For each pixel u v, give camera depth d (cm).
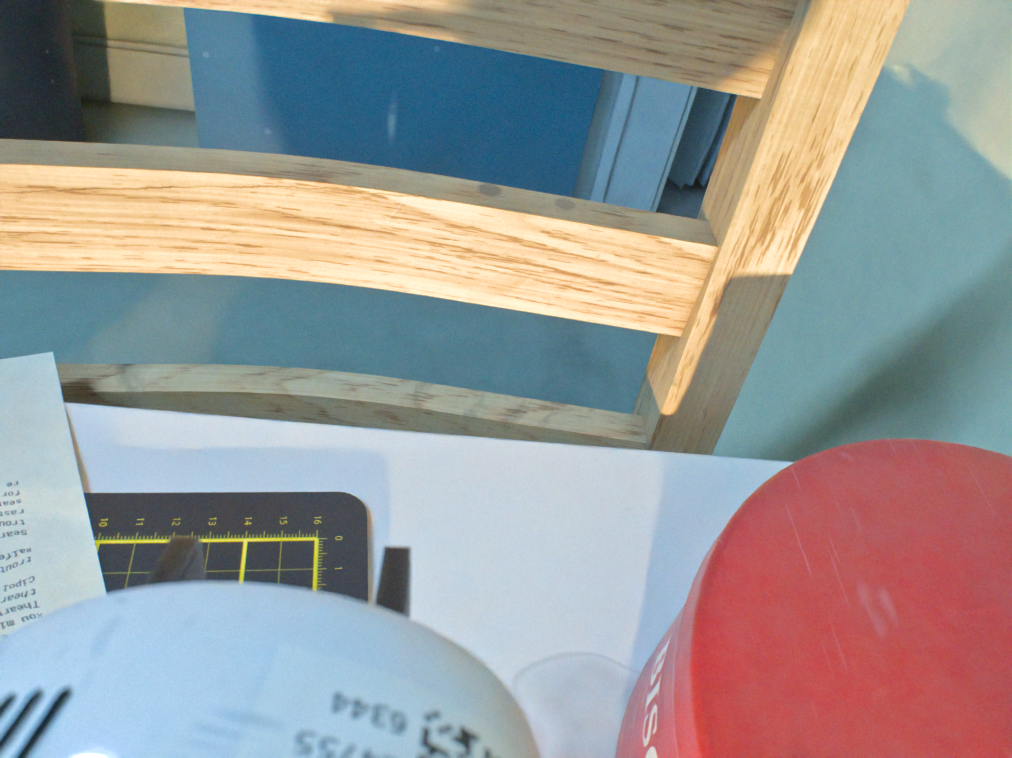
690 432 38.1
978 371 46.9
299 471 31.3
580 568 30.1
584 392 141.5
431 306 151.5
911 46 56.2
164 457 30.7
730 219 30.9
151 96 185.6
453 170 171.9
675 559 31.1
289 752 6.8
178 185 30.2
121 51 177.6
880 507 22.9
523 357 145.4
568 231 31.8
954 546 22.2
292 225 32.0
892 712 18.3
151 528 28.1
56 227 30.7
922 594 20.9
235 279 148.3
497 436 39.1
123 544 27.5
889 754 17.6
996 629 20.4
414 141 167.2
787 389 70.5
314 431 32.8
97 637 7.9
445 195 31.4
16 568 26.0
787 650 19.2
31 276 140.4
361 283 34.3
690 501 33.3
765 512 22.2
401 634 8.8
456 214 31.6
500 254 32.8
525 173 172.0
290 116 163.8
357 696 7.6
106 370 36.6
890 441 25.1
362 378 38.8
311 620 8.4
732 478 34.6
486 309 153.4
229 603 8.5
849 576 21.0
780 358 72.4
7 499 27.8
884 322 56.9
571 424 38.8
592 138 170.6
